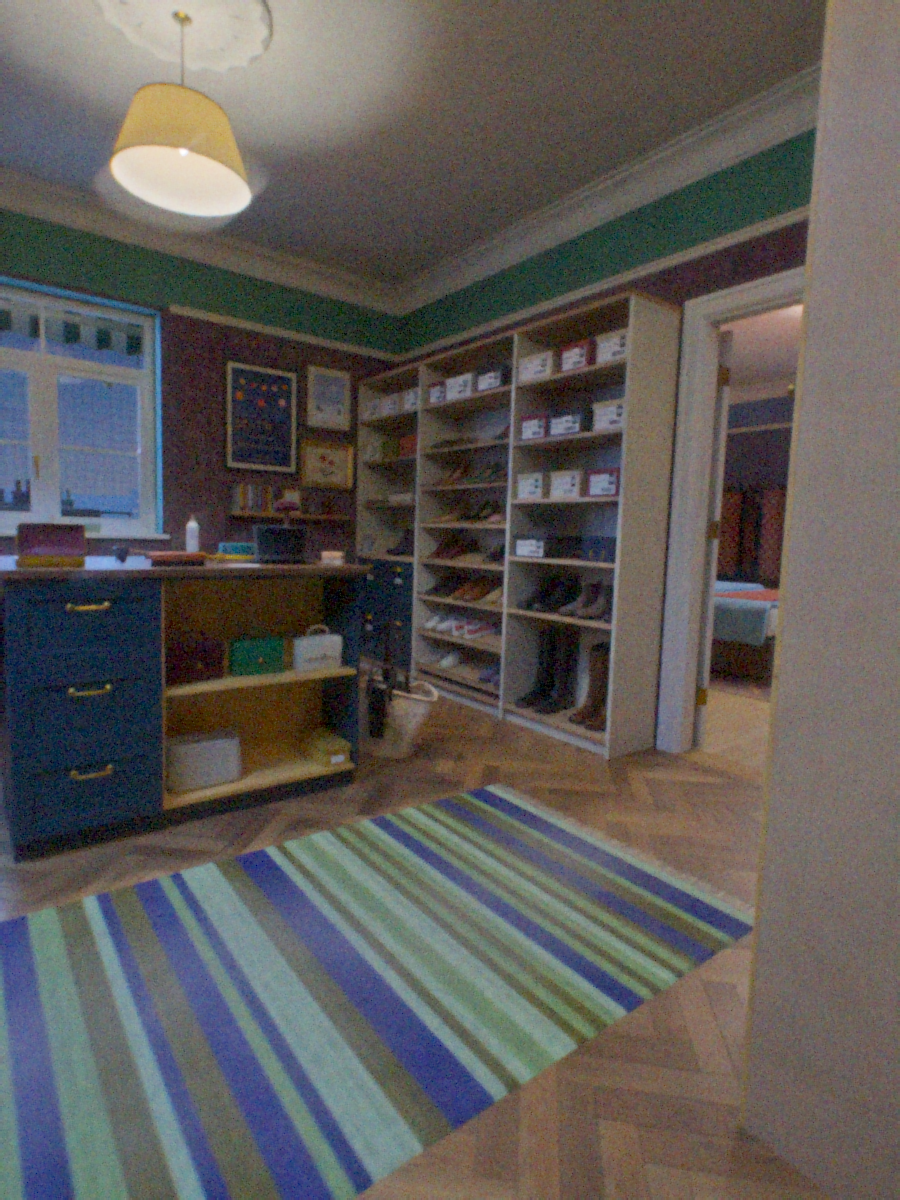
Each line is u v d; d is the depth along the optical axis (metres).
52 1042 1.294
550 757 3.063
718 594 5.186
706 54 2.425
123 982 1.468
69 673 1.964
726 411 3.148
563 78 2.573
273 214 3.762
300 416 4.610
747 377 7.118
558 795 2.616
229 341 4.268
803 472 1.042
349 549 4.945
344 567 2.476
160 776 2.153
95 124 2.971
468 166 3.207
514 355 3.482
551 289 3.756
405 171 3.269
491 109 2.773
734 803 2.594
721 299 2.913
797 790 1.065
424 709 2.911
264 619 2.657
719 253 2.932
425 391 4.212
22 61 2.582
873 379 0.960
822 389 1.016
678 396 3.119
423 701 2.901
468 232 3.906
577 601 3.402
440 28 2.340
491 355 3.901
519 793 2.623
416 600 4.323
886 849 0.965
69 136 3.071
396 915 1.755
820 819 1.038
